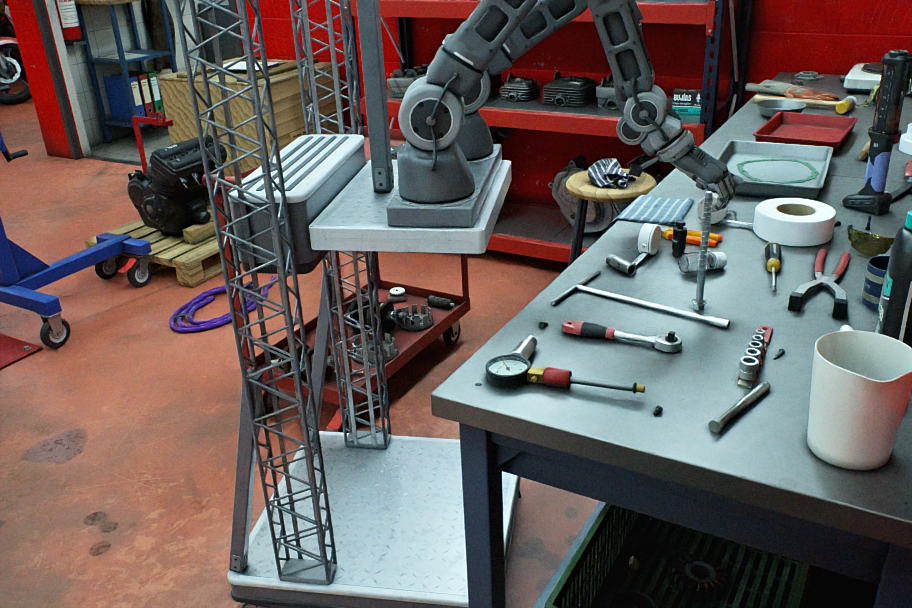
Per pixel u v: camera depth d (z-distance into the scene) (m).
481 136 1.737
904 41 3.173
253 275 1.604
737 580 1.818
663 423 1.174
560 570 1.869
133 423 2.822
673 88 3.673
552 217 4.046
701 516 1.215
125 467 2.598
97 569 2.196
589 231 3.767
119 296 3.774
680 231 1.676
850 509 1.004
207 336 3.378
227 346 3.293
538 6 1.679
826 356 1.099
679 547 1.896
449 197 1.504
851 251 1.692
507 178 1.817
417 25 4.174
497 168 1.801
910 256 1.206
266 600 1.894
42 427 2.824
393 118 4.248
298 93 4.201
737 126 2.618
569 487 1.318
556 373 1.260
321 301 2.153
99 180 5.464
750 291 1.545
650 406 1.215
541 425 1.190
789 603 1.734
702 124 3.171
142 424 2.814
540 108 3.581
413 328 3.026
